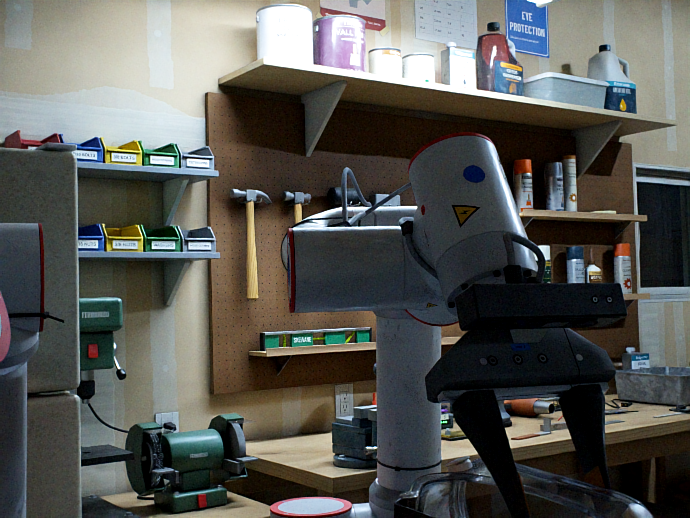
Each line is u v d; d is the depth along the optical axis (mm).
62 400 1662
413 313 858
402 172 3077
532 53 3508
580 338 685
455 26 3280
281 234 2787
